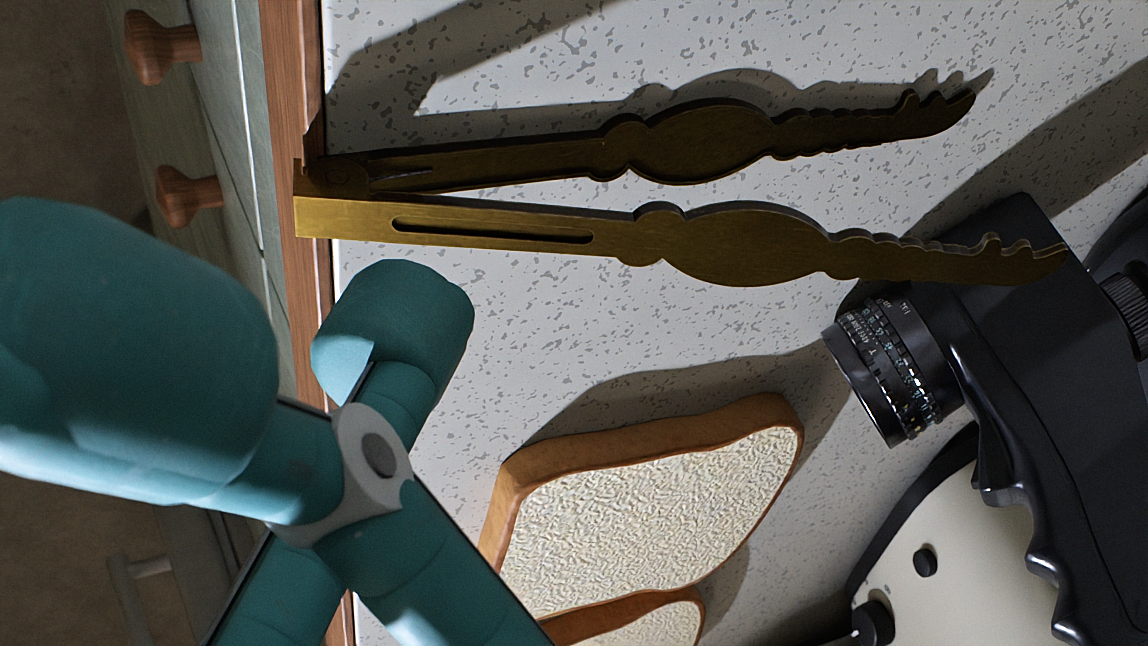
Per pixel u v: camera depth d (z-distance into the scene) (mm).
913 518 478
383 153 207
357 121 200
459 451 311
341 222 204
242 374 94
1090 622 291
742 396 356
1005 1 247
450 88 203
